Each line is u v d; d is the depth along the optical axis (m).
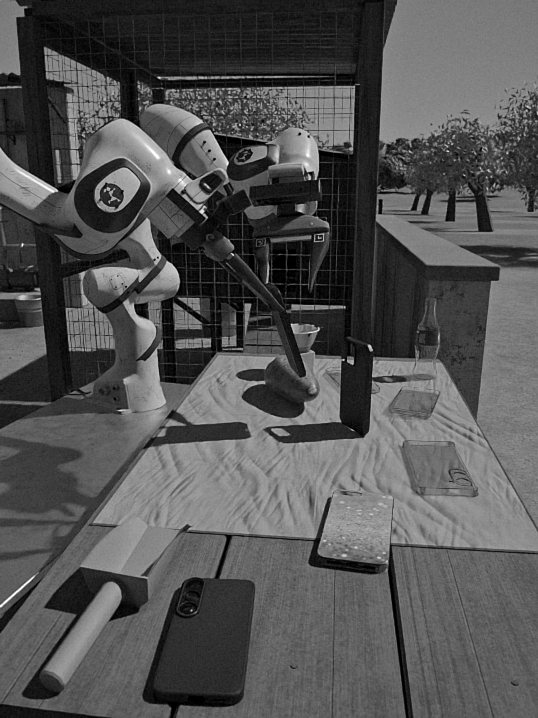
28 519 1.064
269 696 0.481
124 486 0.826
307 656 0.524
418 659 0.520
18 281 5.957
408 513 0.758
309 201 1.044
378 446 0.958
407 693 0.486
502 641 0.539
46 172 2.029
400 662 0.535
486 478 0.849
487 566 0.650
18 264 6.307
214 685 0.478
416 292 2.264
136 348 1.556
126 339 1.549
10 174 0.853
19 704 0.470
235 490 0.816
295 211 1.067
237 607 0.570
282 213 1.078
